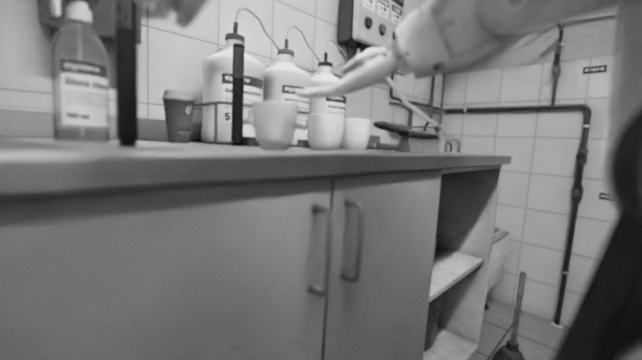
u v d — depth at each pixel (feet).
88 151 0.950
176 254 1.071
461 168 2.940
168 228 1.042
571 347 0.779
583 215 5.067
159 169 0.966
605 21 4.758
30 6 2.097
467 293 4.186
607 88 4.772
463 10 1.224
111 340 0.955
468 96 6.307
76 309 0.882
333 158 1.522
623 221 0.737
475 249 4.087
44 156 0.771
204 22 2.957
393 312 2.208
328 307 1.687
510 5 1.092
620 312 0.575
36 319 0.819
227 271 1.221
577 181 4.905
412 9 5.454
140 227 0.980
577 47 5.031
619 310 0.578
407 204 2.162
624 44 0.786
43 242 0.813
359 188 1.755
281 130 1.767
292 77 2.972
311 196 1.497
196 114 3.012
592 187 4.967
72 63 1.530
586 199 5.030
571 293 5.224
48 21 1.989
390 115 5.347
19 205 0.771
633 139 0.652
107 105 1.705
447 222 4.344
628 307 0.563
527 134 5.595
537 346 4.716
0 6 1.993
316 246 1.563
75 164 0.815
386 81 5.150
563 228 5.272
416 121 5.995
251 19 3.300
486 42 1.240
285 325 1.476
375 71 1.433
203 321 1.172
